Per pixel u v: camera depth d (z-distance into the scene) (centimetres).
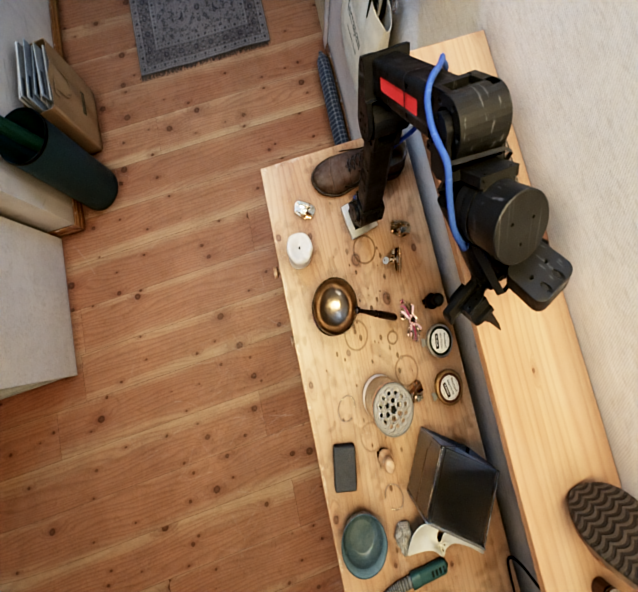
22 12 149.7
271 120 173.4
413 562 79.9
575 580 44.7
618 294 41.5
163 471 148.7
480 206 29.5
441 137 31.6
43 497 145.5
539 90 47.2
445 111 30.9
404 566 79.7
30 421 149.5
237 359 156.6
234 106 173.7
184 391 153.7
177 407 152.7
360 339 86.6
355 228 88.5
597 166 40.9
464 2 59.5
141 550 144.1
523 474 46.3
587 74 39.8
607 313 43.6
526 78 49.1
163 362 155.1
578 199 44.5
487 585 79.8
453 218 32.4
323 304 82.1
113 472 147.9
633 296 39.7
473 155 30.9
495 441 81.2
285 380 156.1
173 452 150.0
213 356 156.4
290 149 171.6
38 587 140.5
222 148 170.4
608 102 38.0
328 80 168.9
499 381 47.9
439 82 33.2
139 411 151.8
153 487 147.7
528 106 49.8
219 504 147.8
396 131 54.8
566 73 42.5
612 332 43.4
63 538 143.6
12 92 134.4
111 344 155.3
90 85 172.4
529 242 28.9
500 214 27.1
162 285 159.9
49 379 136.6
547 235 49.3
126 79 173.6
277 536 146.9
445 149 30.7
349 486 78.7
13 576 140.6
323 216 90.7
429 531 77.2
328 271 88.7
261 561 145.3
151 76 174.3
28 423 149.3
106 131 169.3
